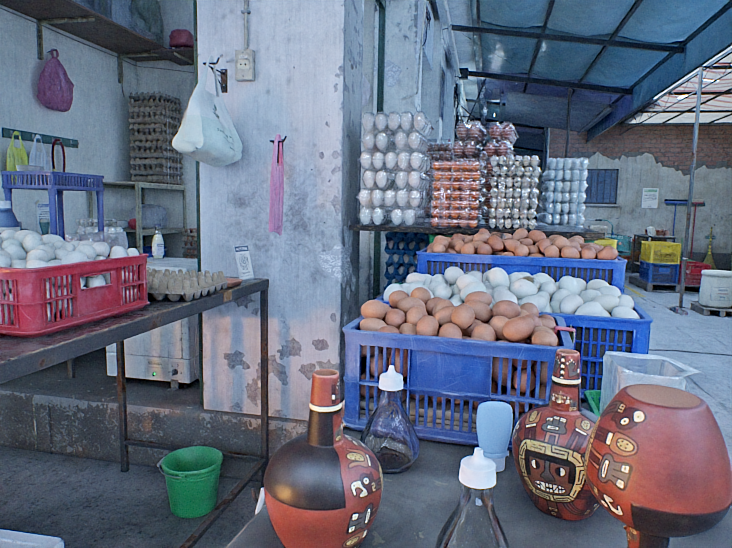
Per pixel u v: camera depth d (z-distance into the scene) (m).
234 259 2.286
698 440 0.518
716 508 0.512
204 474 2.056
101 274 1.410
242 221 2.258
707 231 10.990
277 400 2.318
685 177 10.964
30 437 2.602
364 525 0.608
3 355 1.024
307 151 2.165
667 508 0.511
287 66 2.143
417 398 0.965
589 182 11.345
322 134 2.144
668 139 10.948
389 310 1.065
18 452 2.586
